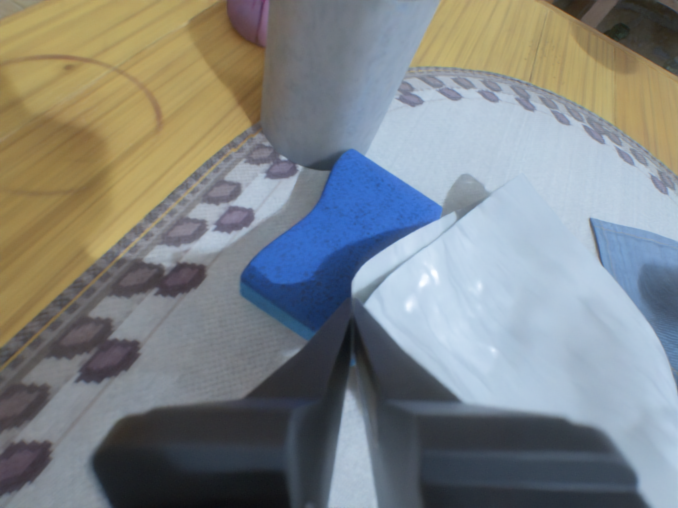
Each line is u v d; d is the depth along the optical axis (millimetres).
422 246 164
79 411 128
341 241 159
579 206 261
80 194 166
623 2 1461
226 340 152
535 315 183
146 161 184
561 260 192
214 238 172
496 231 200
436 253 170
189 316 153
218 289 161
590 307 180
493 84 308
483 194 239
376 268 142
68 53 202
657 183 306
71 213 161
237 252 172
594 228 251
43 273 147
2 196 156
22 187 161
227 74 229
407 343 141
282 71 162
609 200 275
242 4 240
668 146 346
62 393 129
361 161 186
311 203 198
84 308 143
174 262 162
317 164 204
